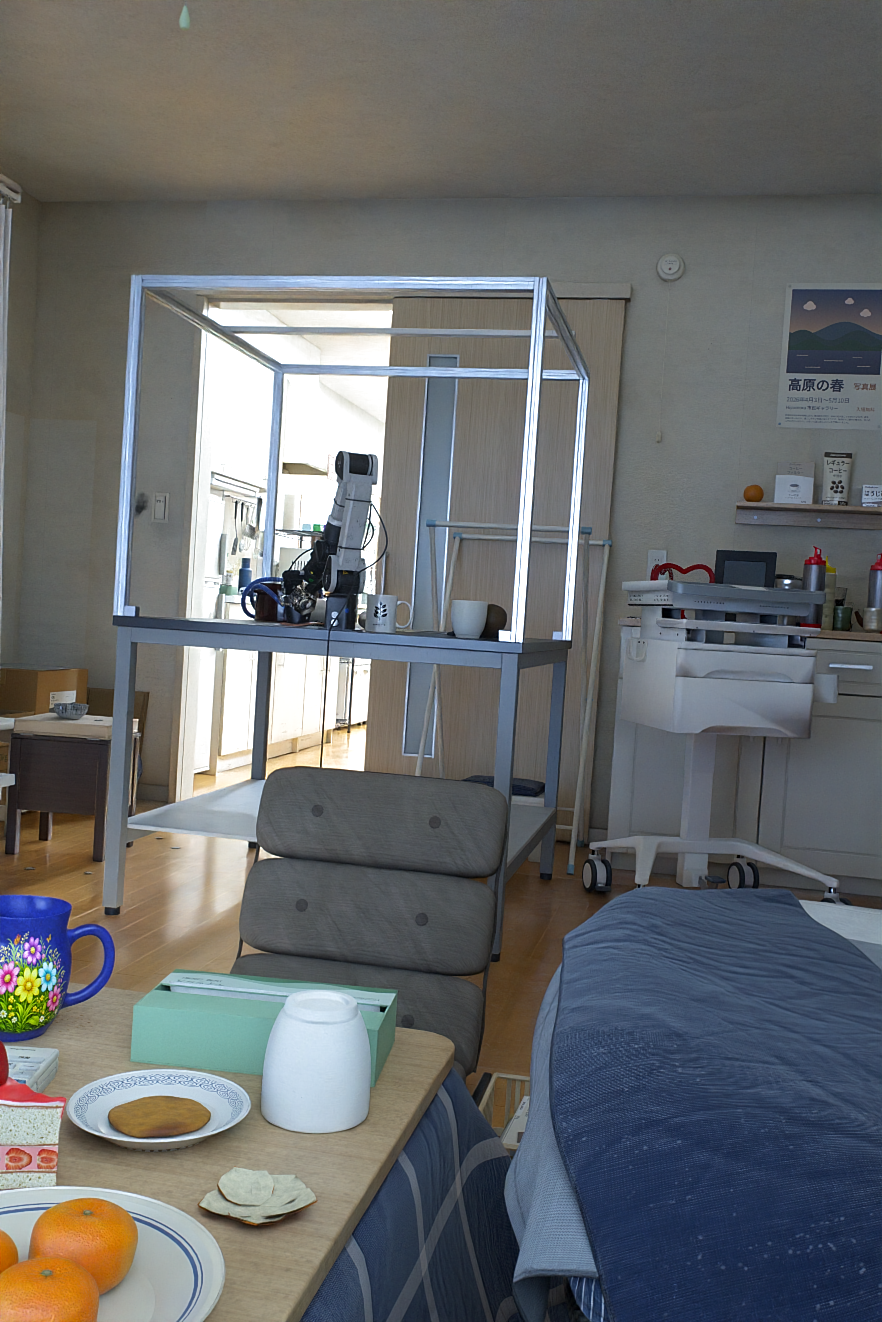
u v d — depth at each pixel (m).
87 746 3.793
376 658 3.008
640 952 0.850
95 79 3.844
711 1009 0.739
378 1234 0.933
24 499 5.114
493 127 4.014
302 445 6.988
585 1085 0.651
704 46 3.373
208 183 4.726
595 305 4.560
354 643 3.018
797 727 3.483
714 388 4.522
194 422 4.903
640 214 4.565
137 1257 0.781
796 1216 0.540
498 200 4.677
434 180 4.535
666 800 4.125
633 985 0.770
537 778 4.643
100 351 5.039
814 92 3.613
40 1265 0.694
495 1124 2.010
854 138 3.923
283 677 6.643
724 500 4.522
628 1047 0.674
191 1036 1.127
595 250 4.603
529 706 4.644
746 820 4.070
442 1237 1.102
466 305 4.663
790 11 3.158
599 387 4.563
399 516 4.736
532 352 2.901
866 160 4.094
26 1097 0.887
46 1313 0.662
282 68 3.678
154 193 4.883
